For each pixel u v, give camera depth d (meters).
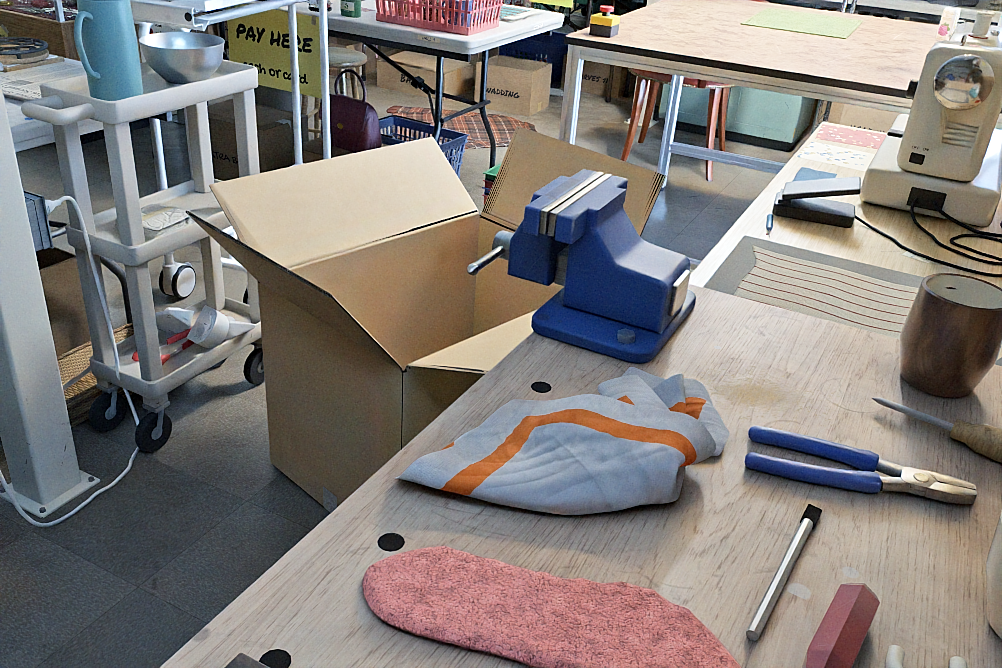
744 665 0.543
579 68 2.654
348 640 0.539
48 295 2.354
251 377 2.343
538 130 4.688
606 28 2.625
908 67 2.530
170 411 2.253
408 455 0.704
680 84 3.742
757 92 4.542
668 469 0.647
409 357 2.283
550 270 0.913
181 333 2.215
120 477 2.006
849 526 0.664
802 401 0.814
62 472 1.926
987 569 0.570
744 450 0.740
